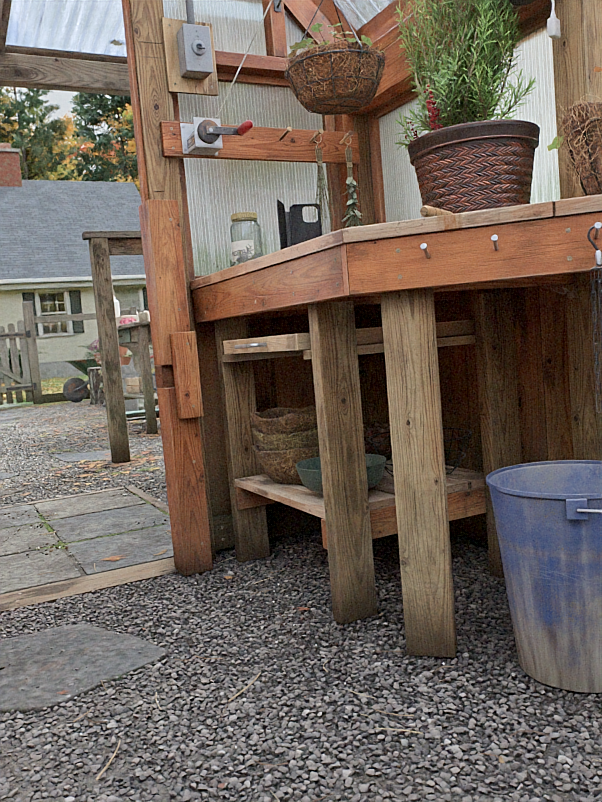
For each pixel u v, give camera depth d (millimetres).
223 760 1055
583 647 1137
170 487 1935
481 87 1528
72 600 1803
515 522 1167
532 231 1155
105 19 3705
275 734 1120
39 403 10089
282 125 2163
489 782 948
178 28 1927
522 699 1157
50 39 3802
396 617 1529
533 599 1169
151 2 1904
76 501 3026
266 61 2057
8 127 41303
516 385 1696
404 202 2130
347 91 1754
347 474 1495
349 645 1407
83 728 1177
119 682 1334
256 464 2001
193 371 1856
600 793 913
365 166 2219
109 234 3925
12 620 1709
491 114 1584
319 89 1761
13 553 2289
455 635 1326
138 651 1450
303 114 2193
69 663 1421
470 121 1540
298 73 1772
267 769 1020
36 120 38786
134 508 2792
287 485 1824
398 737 1081
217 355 1973
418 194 2067
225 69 2034
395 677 1261
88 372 9113
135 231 3988
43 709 1240
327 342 1463
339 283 1283
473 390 1983
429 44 1638
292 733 1107
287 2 2136
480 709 1139
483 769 977
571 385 1563
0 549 2344
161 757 1072
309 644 1435
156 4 1910
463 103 1589
